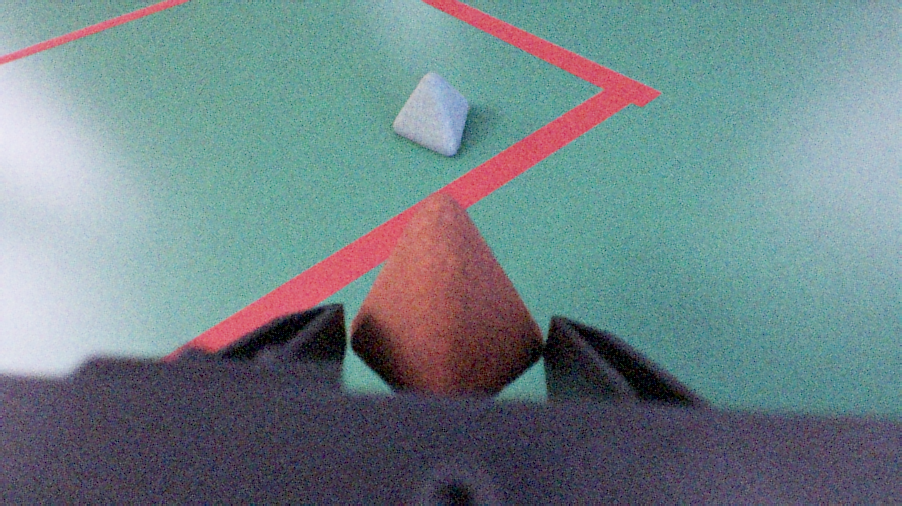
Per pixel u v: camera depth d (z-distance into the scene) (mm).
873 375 150
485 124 263
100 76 355
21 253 231
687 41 301
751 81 264
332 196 235
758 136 232
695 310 172
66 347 190
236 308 194
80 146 291
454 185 231
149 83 339
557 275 189
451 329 76
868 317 163
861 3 310
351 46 345
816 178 210
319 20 383
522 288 186
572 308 178
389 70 315
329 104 294
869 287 171
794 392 149
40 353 189
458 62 313
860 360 154
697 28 310
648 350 164
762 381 152
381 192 234
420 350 75
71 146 293
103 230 236
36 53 398
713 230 196
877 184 204
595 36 317
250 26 389
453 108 242
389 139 263
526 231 206
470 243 87
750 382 153
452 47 328
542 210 214
